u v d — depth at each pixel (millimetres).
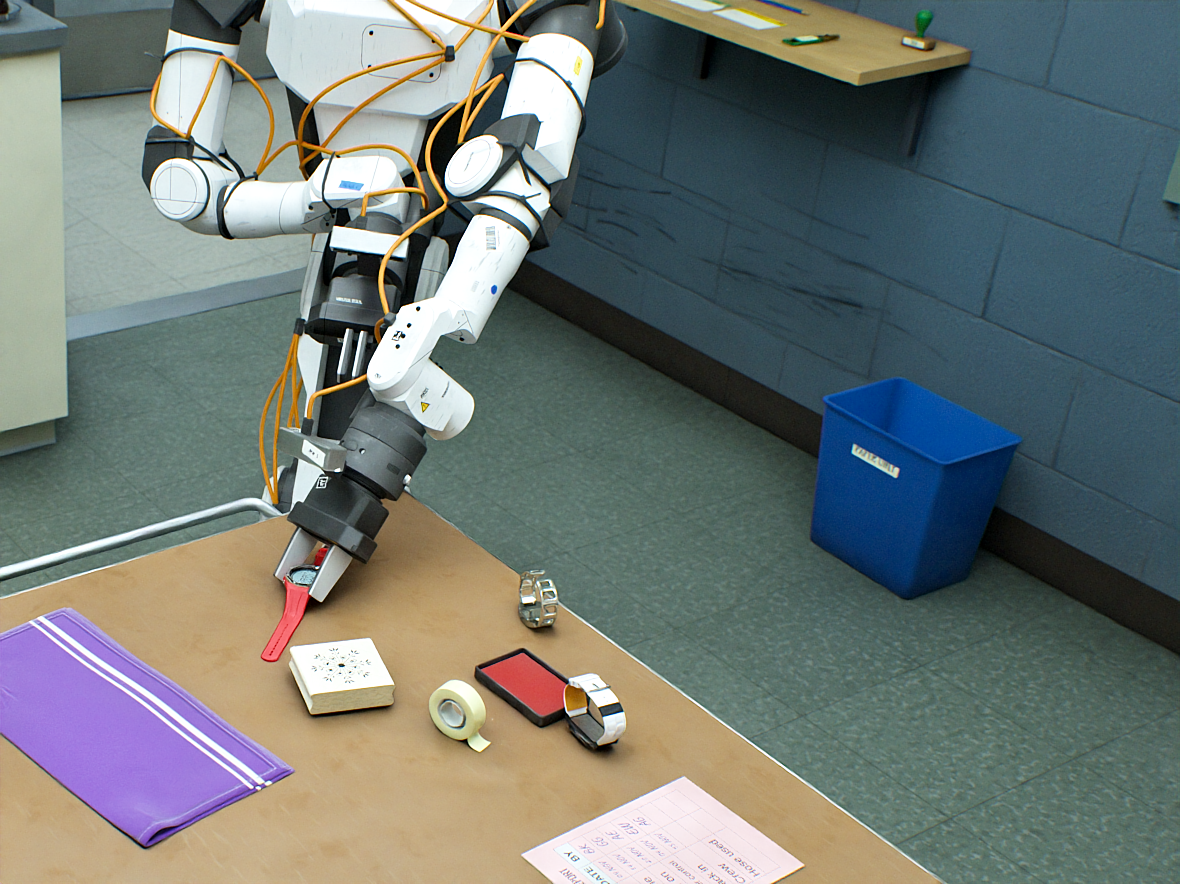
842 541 3563
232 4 2228
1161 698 3234
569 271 4486
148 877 1599
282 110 5879
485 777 1744
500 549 3554
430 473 3810
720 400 4152
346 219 2358
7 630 1920
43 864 1607
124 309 4451
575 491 3773
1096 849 2866
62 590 1992
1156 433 3285
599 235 4365
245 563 2059
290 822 1672
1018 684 3246
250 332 4380
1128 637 3399
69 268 4662
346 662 1844
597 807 1715
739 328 4055
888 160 3620
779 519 3715
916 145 3549
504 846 1659
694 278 4134
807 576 3526
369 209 2207
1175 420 3249
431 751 1775
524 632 1966
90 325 4360
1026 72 3328
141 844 1636
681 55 4009
